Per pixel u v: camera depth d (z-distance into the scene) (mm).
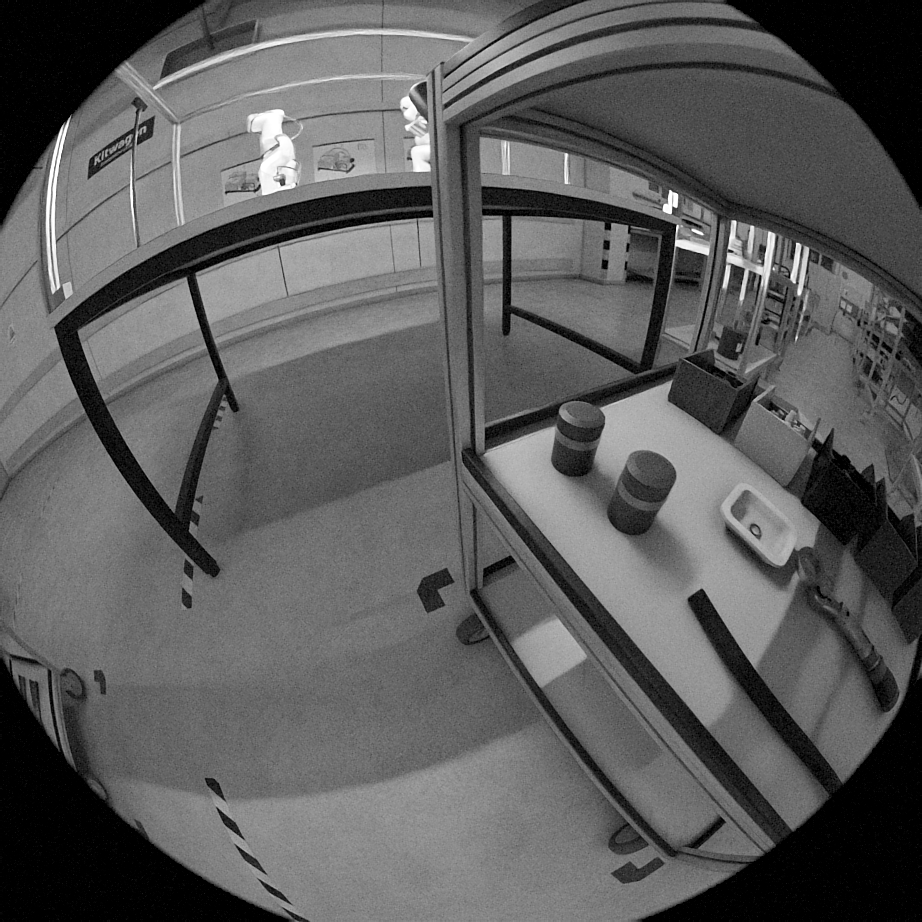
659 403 432
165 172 1183
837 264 4092
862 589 124
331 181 408
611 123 161
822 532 208
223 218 349
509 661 464
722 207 320
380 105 1785
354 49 1199
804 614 148
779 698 101
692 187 275
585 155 216
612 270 3719
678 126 122
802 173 76
